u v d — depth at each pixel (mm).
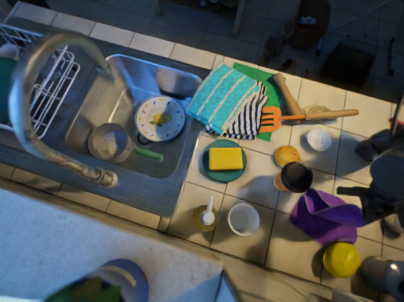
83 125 736
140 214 614
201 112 674
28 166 643
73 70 737
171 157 839
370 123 702
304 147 676
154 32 1917
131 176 640
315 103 718
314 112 709
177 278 371
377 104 721
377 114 711
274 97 717
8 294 360
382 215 435
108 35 780
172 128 863
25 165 643
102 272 289
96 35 780
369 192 424
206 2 1809
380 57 1883
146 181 637
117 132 859
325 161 664
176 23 1948
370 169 350
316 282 573
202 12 1987
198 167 653
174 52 765
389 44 1923
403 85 1811
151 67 768
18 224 390
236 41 1904
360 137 688
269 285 369
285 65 1767
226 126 654
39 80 731
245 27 1948
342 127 697
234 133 659
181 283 369
